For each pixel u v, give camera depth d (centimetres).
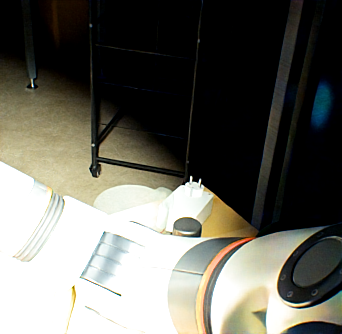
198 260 37.3
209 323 33.8
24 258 52.4
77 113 345.1
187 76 412.3
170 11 566.5
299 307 24.1
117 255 52.1
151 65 427.9
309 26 149.5
